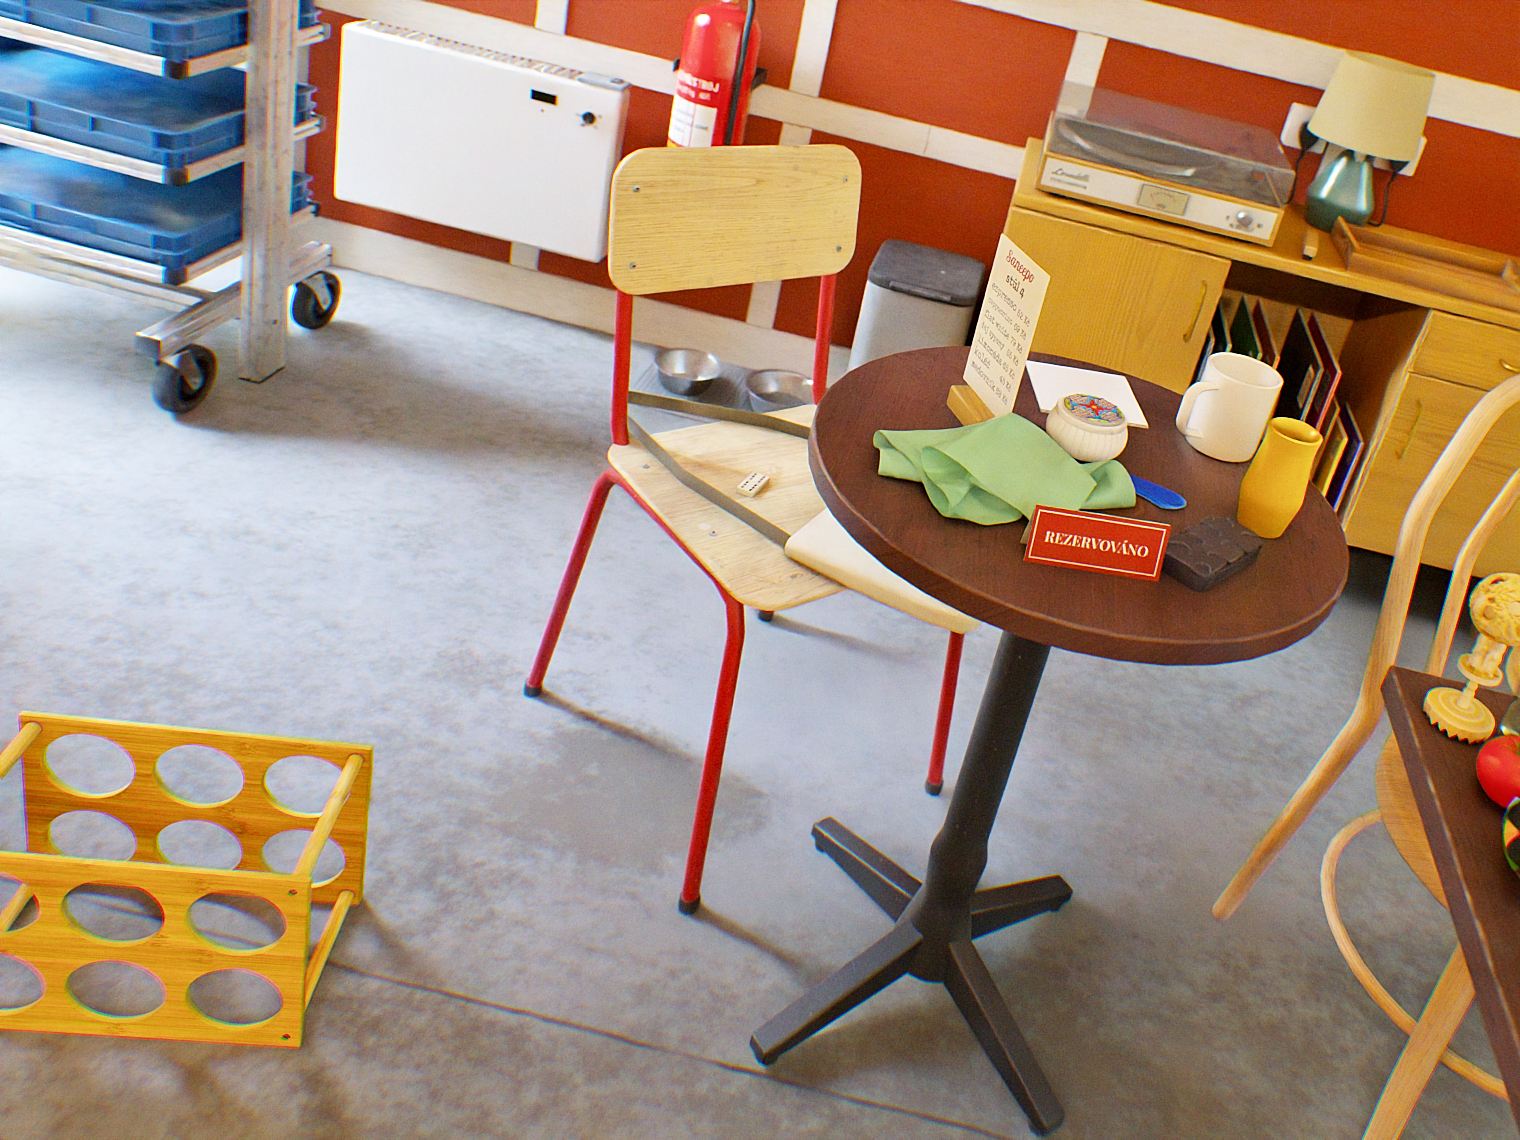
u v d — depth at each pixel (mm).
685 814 1686
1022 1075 1398
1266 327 2464
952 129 2664
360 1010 1349
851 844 1634
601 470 2394
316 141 2828
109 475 2063
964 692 2039
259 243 2277
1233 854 1842
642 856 1609
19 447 2077
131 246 2124
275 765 1613
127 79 2396
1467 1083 1571
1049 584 1066
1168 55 2561
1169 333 2300
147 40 1987
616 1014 1408
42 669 1671
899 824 1753
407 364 2592
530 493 2275
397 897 1480
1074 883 1726
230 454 2185
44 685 1648
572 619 1991
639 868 1592
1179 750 2025
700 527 1509
